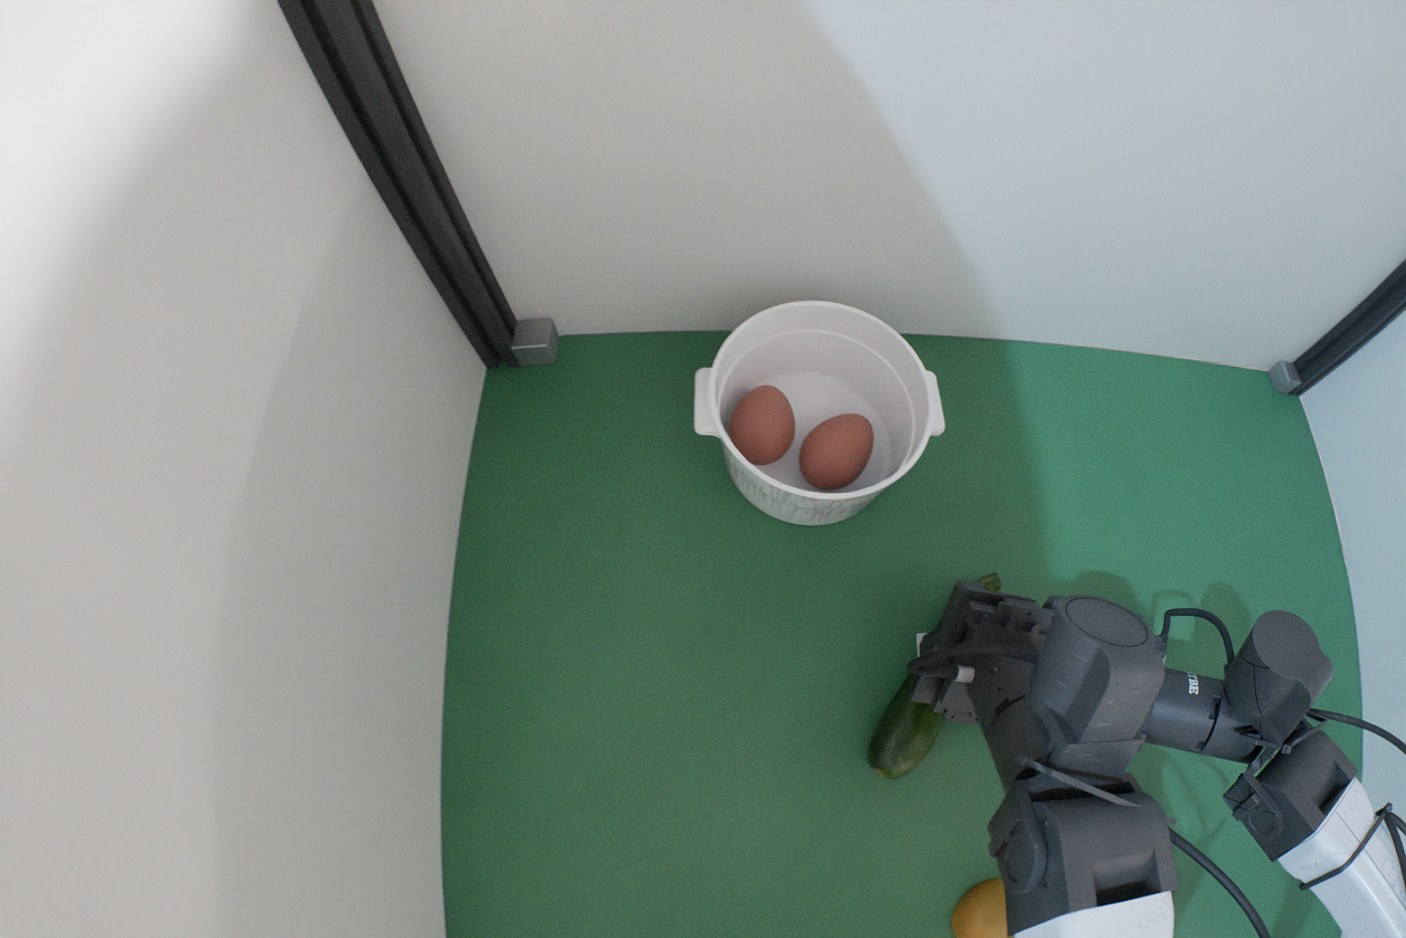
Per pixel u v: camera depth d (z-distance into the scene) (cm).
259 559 25.2
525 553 51.7
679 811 42.9
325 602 31.2
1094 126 31.8
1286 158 27.4
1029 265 47.7
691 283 53.1
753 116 35.4
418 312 43.7
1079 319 54.6
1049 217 41.6
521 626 49.2
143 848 12.6
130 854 11.7
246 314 23.6
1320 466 52.1
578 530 52.5
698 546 51.7
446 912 38.5
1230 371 58.1
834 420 49.9
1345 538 46.9
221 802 18.7
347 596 33.8
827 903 39.2
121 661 14.6
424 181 35.3
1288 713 20.5
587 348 60.0
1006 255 46.9
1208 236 39.0
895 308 55.8
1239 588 47.1
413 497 43.9
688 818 42.6
